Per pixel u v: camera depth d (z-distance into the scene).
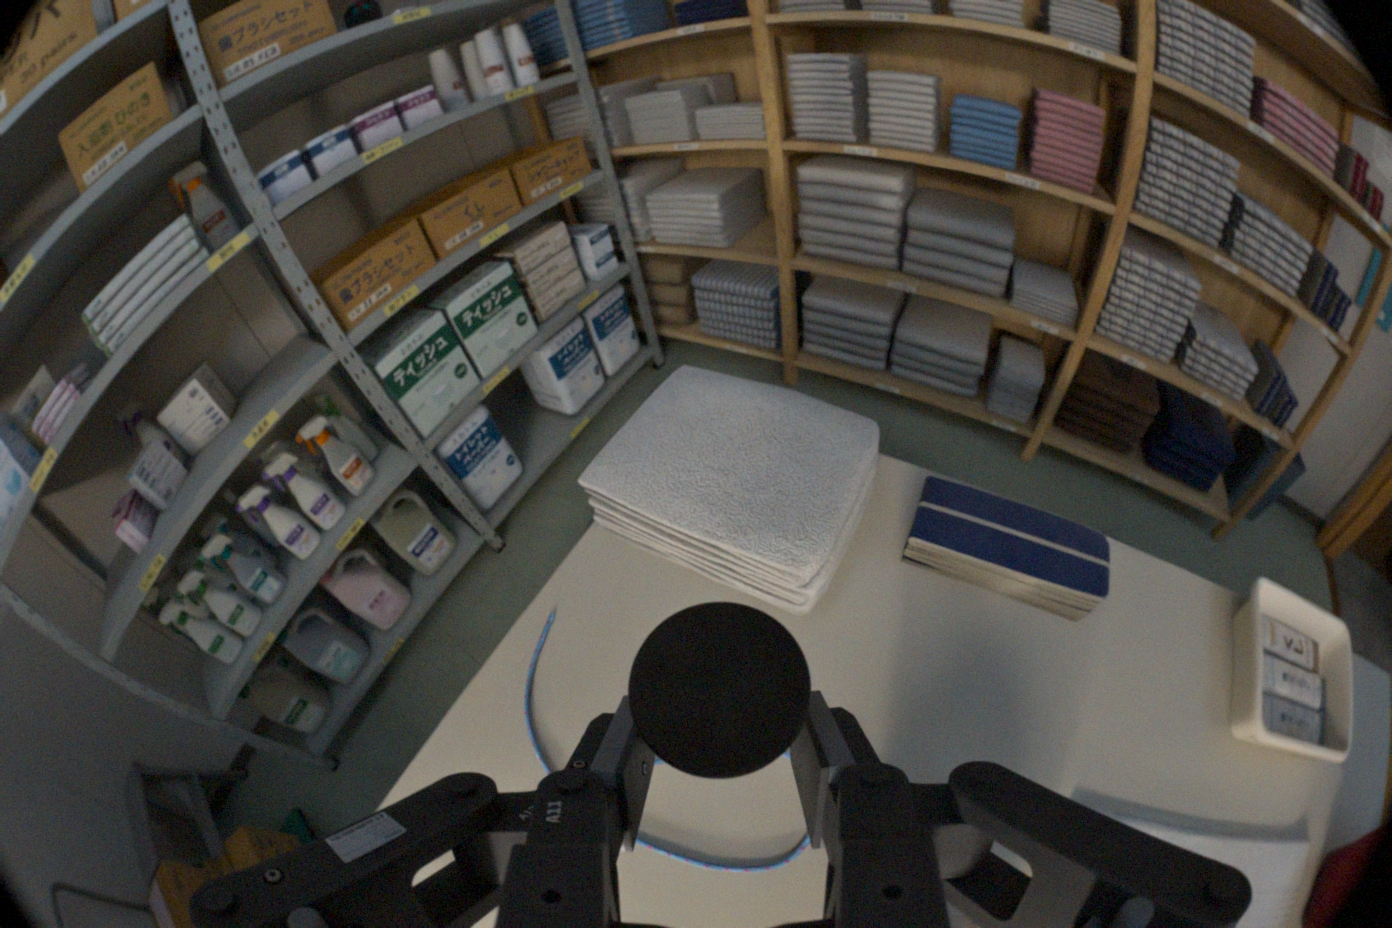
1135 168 0.505
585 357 1.532
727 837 0.249
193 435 0.680
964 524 0.317
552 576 0.414
